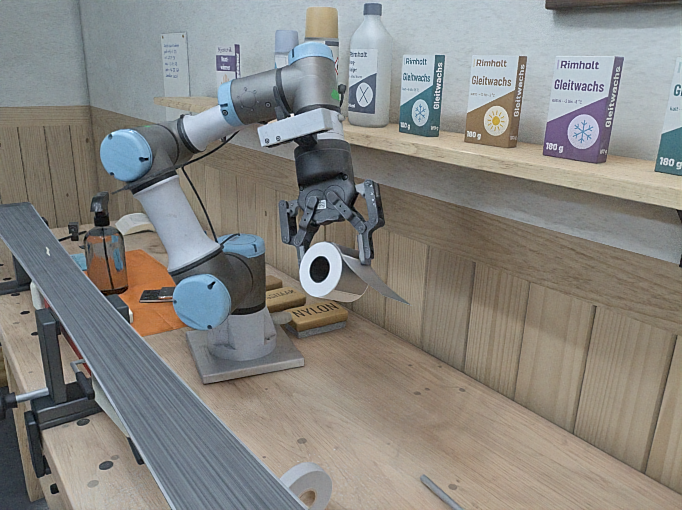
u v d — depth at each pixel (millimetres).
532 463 807
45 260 1044
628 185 585
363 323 1227
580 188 627
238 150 1605
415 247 1091
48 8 2562
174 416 599
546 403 908
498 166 710
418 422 892
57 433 841
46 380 872
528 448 838
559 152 713
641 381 776
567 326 854
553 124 713
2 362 2556
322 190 748
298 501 487
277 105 703
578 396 863
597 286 804
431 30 968
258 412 905
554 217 841
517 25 836
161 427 580
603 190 607
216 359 1026
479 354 1005
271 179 1485
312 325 1152
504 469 793
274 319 1083
